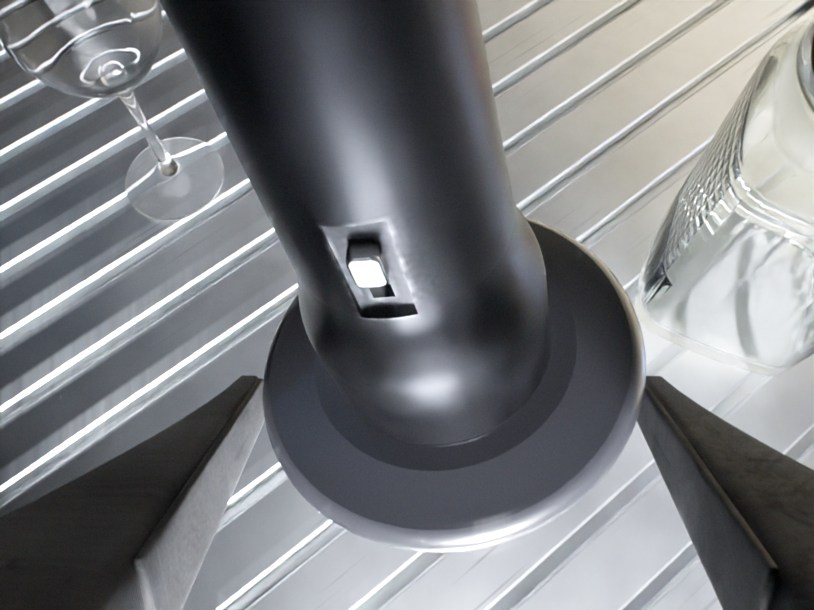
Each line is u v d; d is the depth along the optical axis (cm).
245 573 37.6
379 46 6.1
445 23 6.4
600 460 11.0
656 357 43.5
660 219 46.2
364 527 11.2
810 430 41.5
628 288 45.2
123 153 49.1
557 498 10.7
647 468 40.7
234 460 11.5
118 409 41.6
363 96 6.4
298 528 38.5
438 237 8.1
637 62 53.3
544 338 11.2
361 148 6.8
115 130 49.9
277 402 12.9
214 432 11.1
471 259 8.7
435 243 8.1
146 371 42.4
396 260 8.2
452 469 11.2
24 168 48.7
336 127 6.6
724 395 41.2
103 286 44.8
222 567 37.7
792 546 7.9
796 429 40.3
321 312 9.7
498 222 8.8
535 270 10.2
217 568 37.7
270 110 6.5
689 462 10.2
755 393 41.2
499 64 51.9
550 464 11.0
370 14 5.8
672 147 48.6
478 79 7.3
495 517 10.7
